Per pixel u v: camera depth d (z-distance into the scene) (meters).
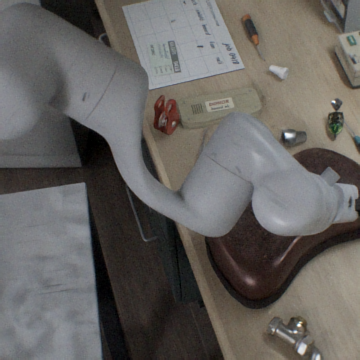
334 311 1.200
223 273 1.205
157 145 1.414
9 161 2.476
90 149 2.586
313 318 1.195
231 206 0.856
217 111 1.432
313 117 1.435
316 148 1.293
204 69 1.518
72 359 1.195
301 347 1.137
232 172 0.846
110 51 0.808
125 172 0.836
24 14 0.771
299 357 1.159
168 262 2.000
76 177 2.520
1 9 1.967
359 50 1.458
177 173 1.374
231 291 1.201
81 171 2.533
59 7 2.166
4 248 1.321
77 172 2.532
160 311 2.219
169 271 2.040
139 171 0.824
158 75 1.514
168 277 2.117
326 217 0.887
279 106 1.455
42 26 0.770
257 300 1.178
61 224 1.345
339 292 1.219
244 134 0.843
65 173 2.532
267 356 1.162
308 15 1.598
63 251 1.312
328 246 1.246
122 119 0.802
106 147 2.587
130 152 0.817
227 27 1.589
